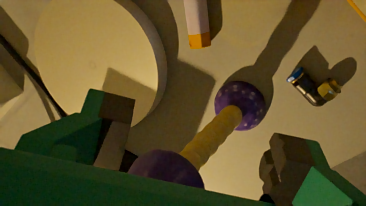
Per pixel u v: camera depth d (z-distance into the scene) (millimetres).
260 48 333
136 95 377
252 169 378
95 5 359
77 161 123
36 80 439
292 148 138
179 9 348
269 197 106
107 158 132
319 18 306
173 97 384
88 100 129
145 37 351
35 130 110
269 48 330
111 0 350
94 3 358
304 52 320
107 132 127
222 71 354
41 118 465
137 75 369
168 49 367
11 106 475
